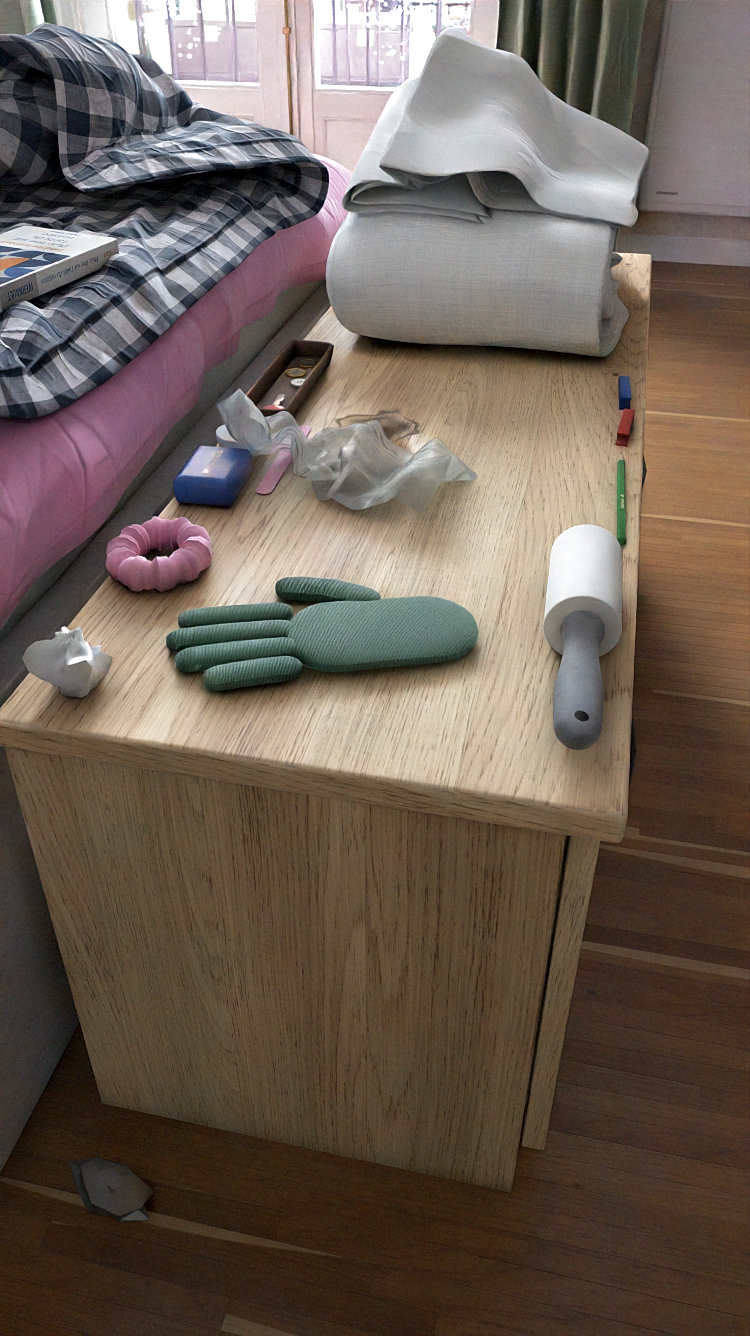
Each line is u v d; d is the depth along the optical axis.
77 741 0.660
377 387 1.118
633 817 1.234
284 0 2.916
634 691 1.430
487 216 1.182
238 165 1.261
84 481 0.847
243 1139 0.913
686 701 1.412
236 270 1.192
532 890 0.660
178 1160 0.898
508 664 0.715
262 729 0.659
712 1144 0.910
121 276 0.998
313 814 0.663
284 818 0.671
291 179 1.385
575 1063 0.973
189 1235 0.848
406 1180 0.884
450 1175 0.880
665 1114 0.933
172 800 0.685
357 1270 0.826
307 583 0.773
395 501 0.907
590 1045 0.989
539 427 1.035
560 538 0.771
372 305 1.170
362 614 0.738
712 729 1.366
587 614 0.692
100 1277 0.822
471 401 1.088
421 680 0.700
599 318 1.126
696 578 1.667
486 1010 0.740
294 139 1.359
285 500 0.909
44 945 0.908
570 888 0.654
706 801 1.256
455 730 0.658
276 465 0.960
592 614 0.694
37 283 0.930
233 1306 0.805
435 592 0.789
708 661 1.486
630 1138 0.915
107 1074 0.908
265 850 0.693
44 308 0.925
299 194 1.377
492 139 1.185
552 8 2.570
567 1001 0.718
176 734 0.655
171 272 1.069
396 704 0.679
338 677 0.703
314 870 0.694
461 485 0.932
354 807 0.652
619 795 0.611
